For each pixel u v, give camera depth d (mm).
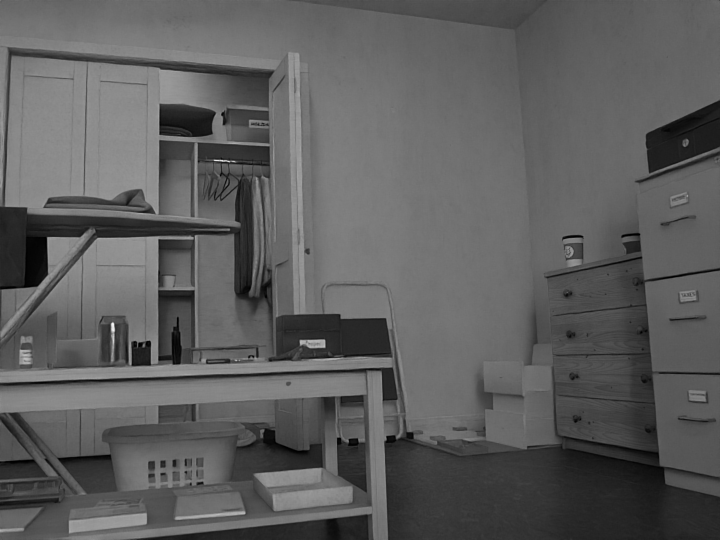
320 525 1773
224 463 1943
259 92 4314
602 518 1725
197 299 3668
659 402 2109
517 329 3834
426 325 3667
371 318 3509
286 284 3300
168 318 3954
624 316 2521
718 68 2615
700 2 2699
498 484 2219
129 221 1960
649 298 2157
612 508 1825
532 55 3921
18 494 1605
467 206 3843
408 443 3292
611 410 2588
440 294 3717
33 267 2146
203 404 3948
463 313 3744
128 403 1346
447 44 3951
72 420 3101
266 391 1433
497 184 3924
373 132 3728
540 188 3842
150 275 3297
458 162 3865
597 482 2183
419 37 3900
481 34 4034
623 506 1842
